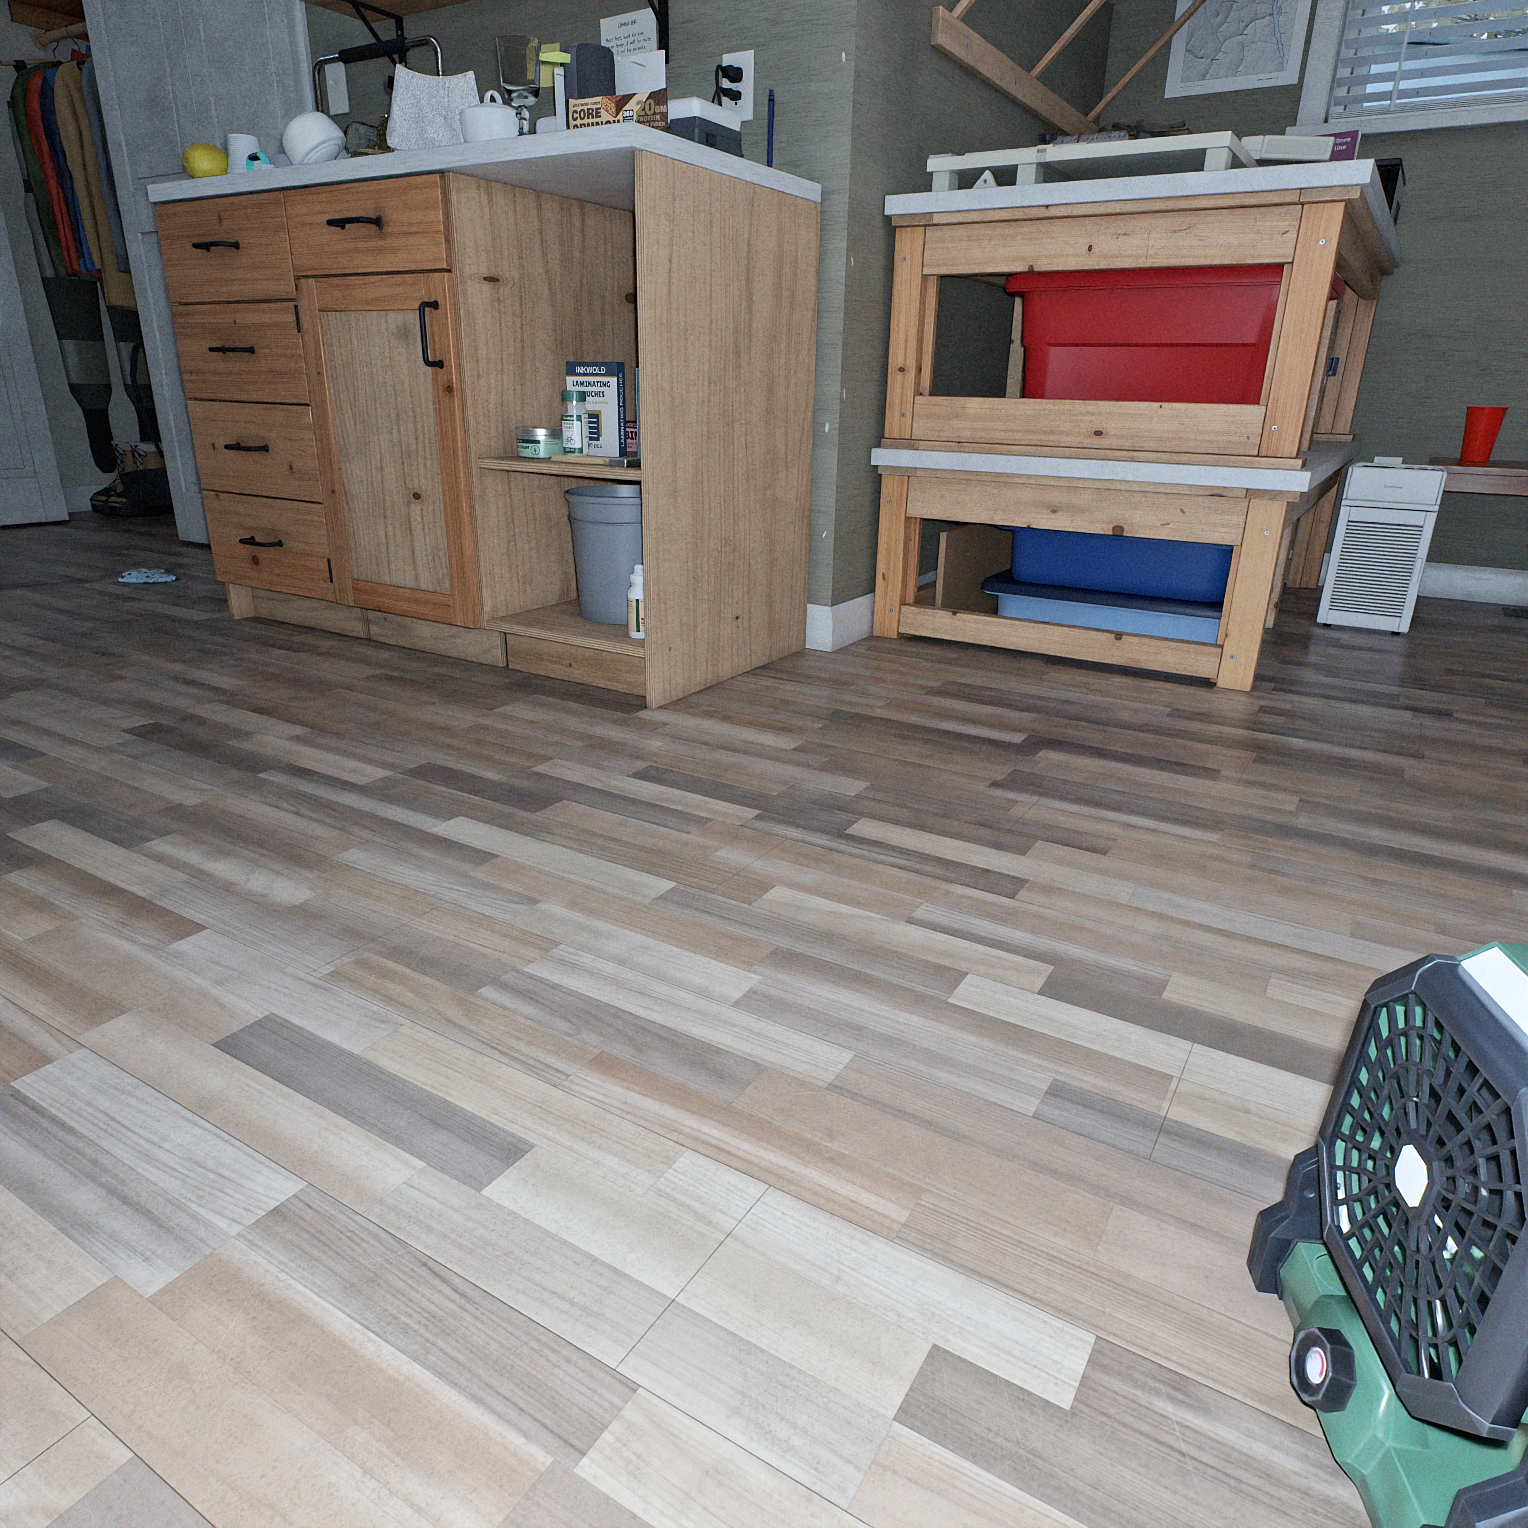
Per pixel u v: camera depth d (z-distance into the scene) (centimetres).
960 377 259.5
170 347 321.2
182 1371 61.3
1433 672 219.3
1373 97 278.2
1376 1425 53.4
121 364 417.8
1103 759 164.5
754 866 126.1
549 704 186.6
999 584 231.2
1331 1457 57.6
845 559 226.1
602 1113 83.4
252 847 128.6
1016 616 233.4
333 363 200.1
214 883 119.4
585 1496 54.9
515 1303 66.2
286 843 129.9
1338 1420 56.0
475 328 184.6
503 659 209.7
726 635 200.6
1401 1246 59.9
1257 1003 100.0
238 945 106.7
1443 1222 49.6
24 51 377.0
